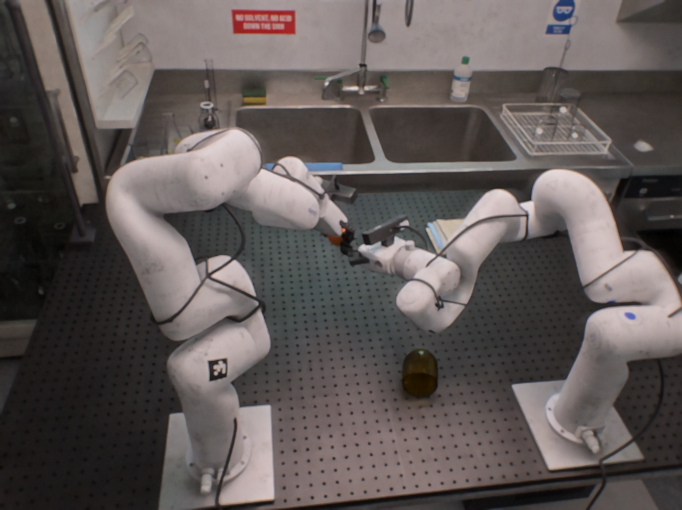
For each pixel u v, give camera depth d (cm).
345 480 107.3
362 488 106.2
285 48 221.2
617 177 201.6
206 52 218.3
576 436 114.5
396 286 150.8
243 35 216.0
